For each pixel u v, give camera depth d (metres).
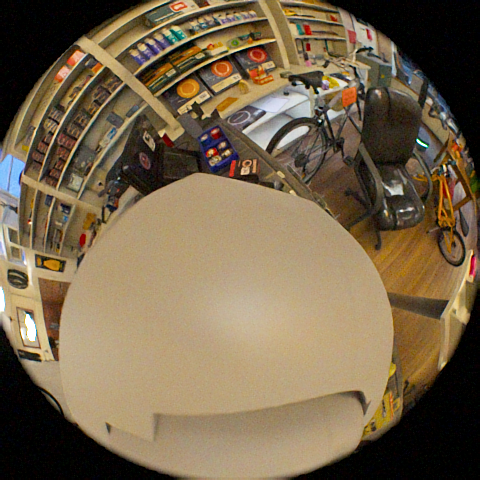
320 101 0.664
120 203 1.106
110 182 0.719
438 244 0.562
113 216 1.115
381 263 0.921
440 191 0.366
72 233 1.359
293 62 0.798
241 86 0.800
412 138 0.333
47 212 0.806
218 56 0.605
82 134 0.578
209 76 0.835
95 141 0.844
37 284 1.123
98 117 0.687
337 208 1.195
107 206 1.023
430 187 0.353
